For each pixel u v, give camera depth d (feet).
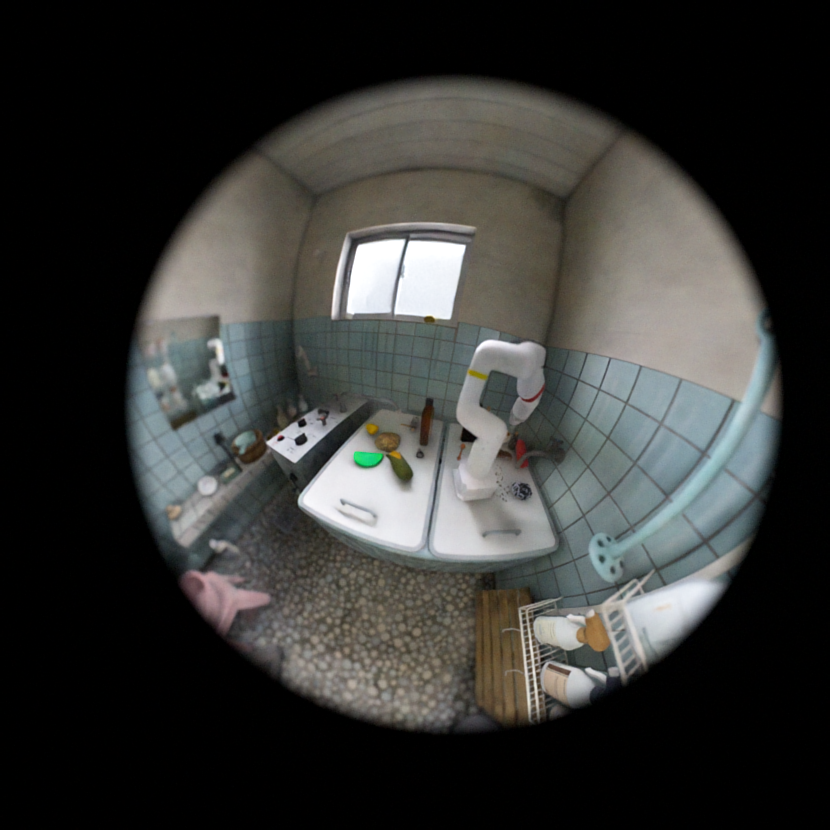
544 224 1.191
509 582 1.243
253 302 0.903
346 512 0.947
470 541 0.986
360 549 1.290
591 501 0.839
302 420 1.509
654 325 0.422
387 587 1.216
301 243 1.164
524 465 1.932
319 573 0.947
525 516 1.249
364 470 1.450
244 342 1.007
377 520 0.993
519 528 1.118
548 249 1.431
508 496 1.500
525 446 2.248
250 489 1.053
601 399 1.020
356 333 2.244
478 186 0.927
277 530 1.106
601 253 0.705
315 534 1.521
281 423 2.054
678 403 0.295
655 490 0.336
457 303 2.330
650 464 0.434
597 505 0.762
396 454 1.602
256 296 0.909
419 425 2.548
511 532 1.000
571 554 0.741
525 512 1.297
